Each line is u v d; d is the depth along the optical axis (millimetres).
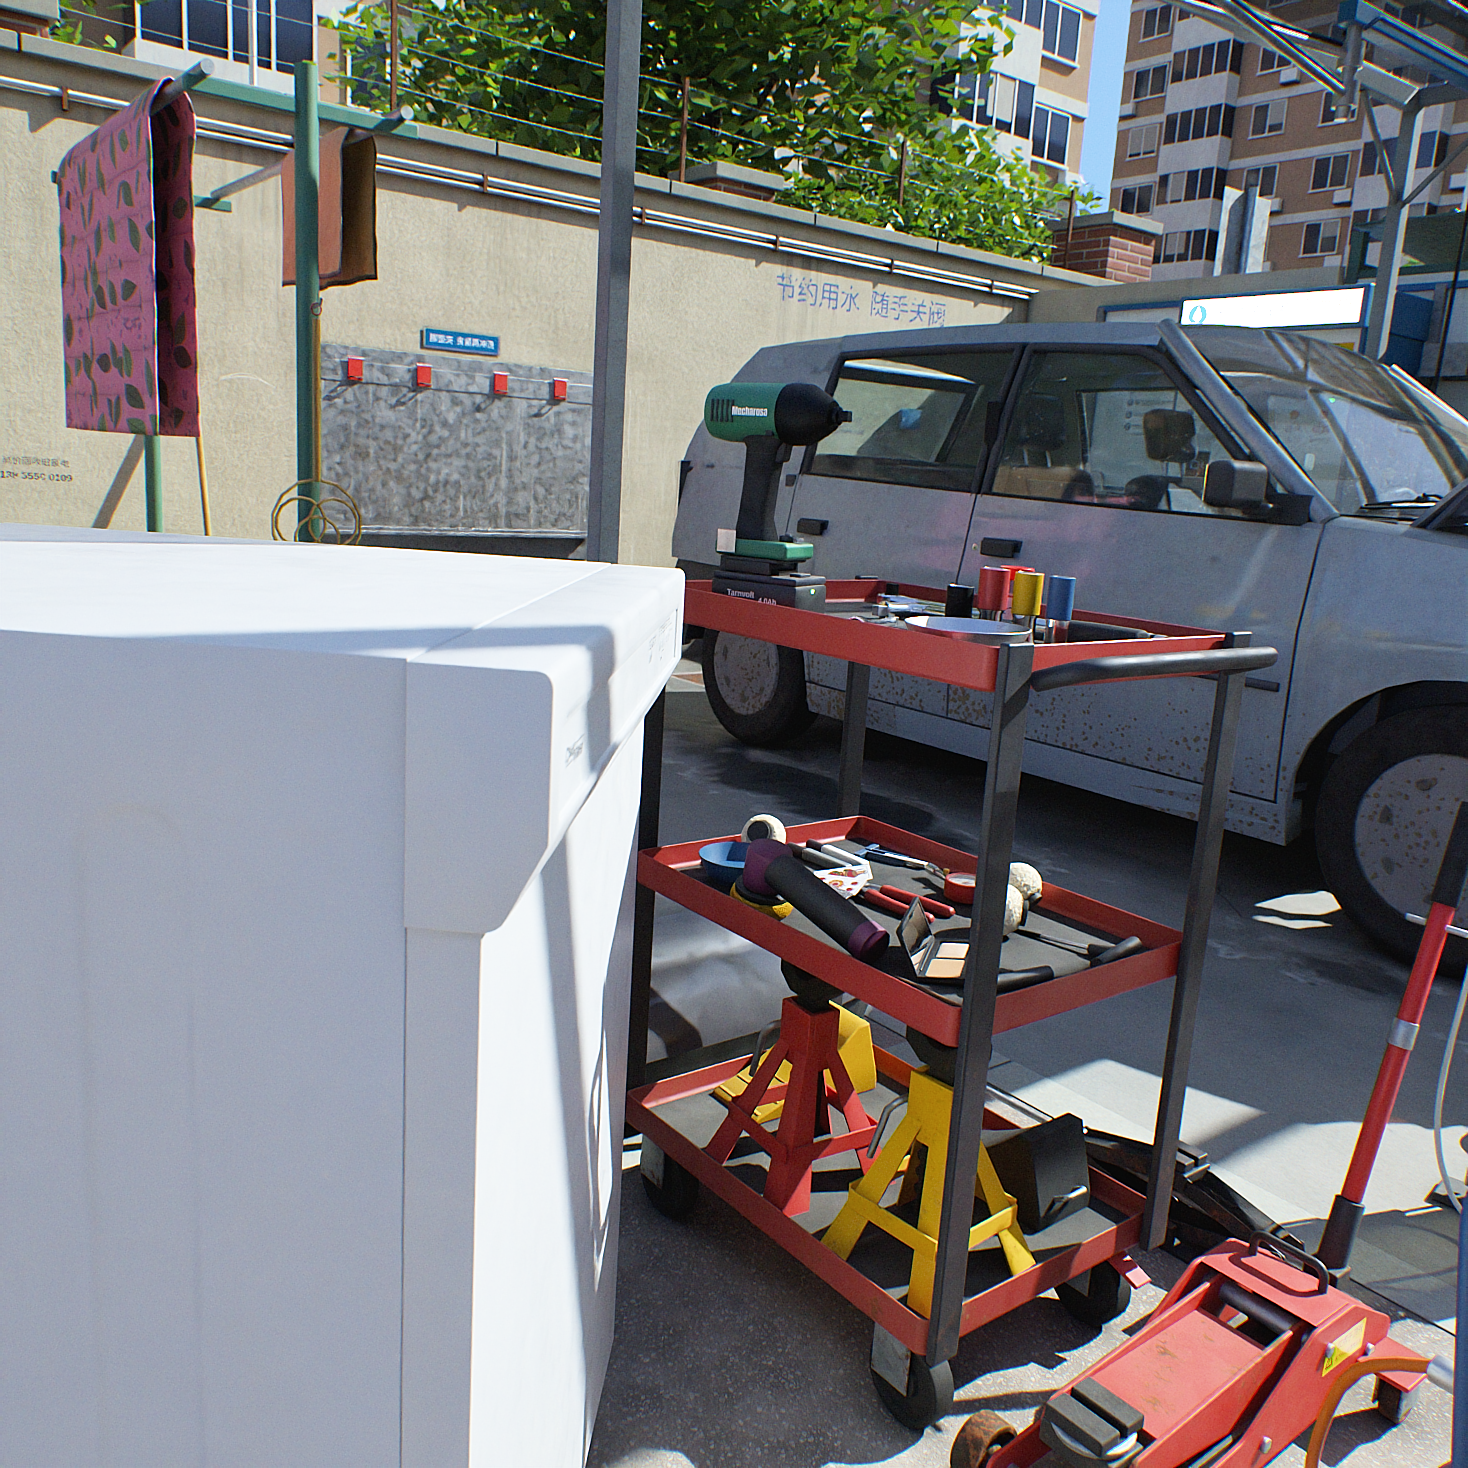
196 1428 670
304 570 929
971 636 1185
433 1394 654
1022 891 1530
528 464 5794
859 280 6764
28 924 614
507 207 5502
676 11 7230
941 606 1606
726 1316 1485
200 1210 641
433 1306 644
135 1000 623
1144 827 3780
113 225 3371
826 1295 1535
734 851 1651
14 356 4507
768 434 1448
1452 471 5538
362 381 5259
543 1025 783
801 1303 1517
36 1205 645
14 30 4420
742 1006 1894
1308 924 3001
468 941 604
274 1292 647
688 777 4036
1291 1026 2410
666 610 1031
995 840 1144
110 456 4755
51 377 4589
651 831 1619
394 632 651
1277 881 3326
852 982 1295
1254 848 3628
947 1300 1239
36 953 617
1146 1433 1182
